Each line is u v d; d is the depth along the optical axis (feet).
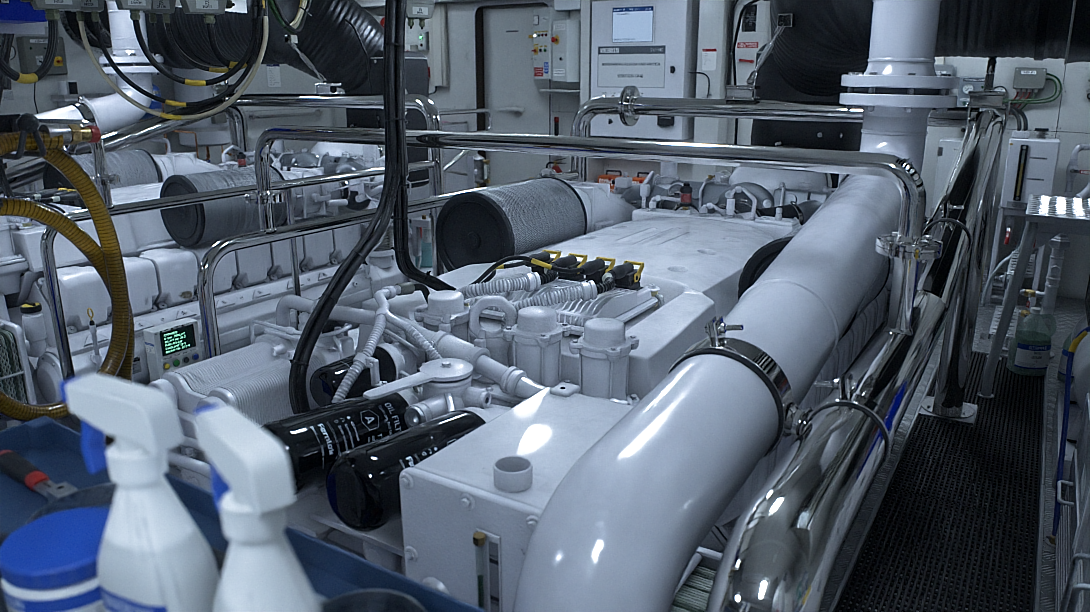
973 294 10.188
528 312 5.516
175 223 11.445
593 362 5.247
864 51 10.141
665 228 9.095
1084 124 15.527
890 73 7.451
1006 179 15.142
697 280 7.213
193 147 22.204
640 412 3.525
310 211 12.972
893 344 4.572
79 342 9.792
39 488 2.804
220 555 2.378
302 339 5.558
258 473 1.411
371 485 3.974
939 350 13.193
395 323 5.566
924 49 7.362
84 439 1.763
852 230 5.224
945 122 9.712
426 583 3.881
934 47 7.436
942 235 6.488
